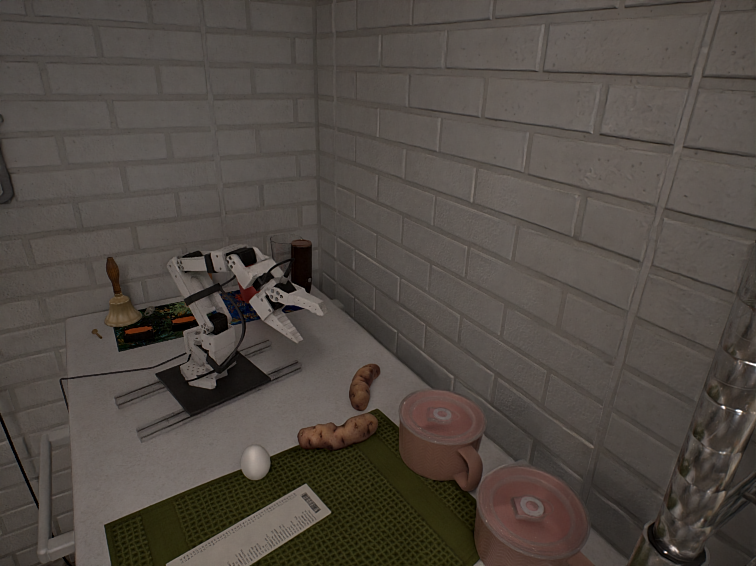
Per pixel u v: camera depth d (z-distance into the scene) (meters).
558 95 0.707
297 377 0.981
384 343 1.312
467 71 0.861
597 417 0.757
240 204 1.373
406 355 1.223
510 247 0.848
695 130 0.561
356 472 0.753
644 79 0.604
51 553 0.641
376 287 1.300
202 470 0.752
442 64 0.908
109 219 1.213
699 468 0.246
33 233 1.144
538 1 0.706
